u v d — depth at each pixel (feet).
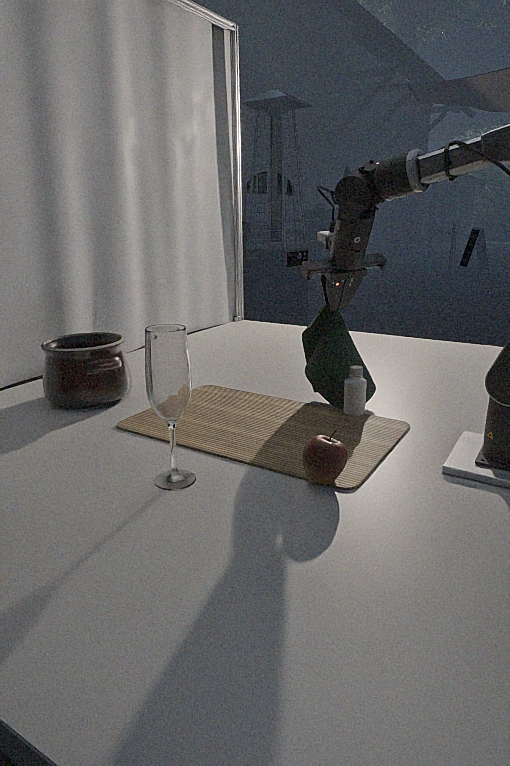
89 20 3.893
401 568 1.753
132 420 3.050
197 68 4.951
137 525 2.024
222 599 1.623
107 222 4.304
